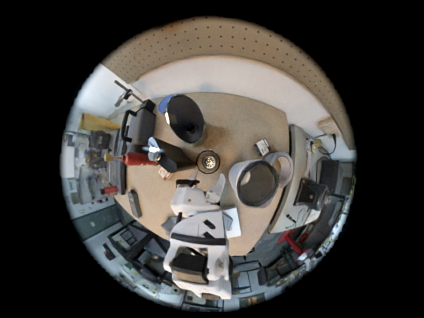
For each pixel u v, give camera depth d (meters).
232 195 0.227
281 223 0.231
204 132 0.183
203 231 0.059
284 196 0.253
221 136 0.230
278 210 0.259
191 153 0.242
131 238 1.249
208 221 0.070
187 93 0.244
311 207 0.131
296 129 0.219
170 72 0.139
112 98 0.148
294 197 0.224
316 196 0.114
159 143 0.133
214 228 0.062
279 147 0.204
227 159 0.228
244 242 0.219
